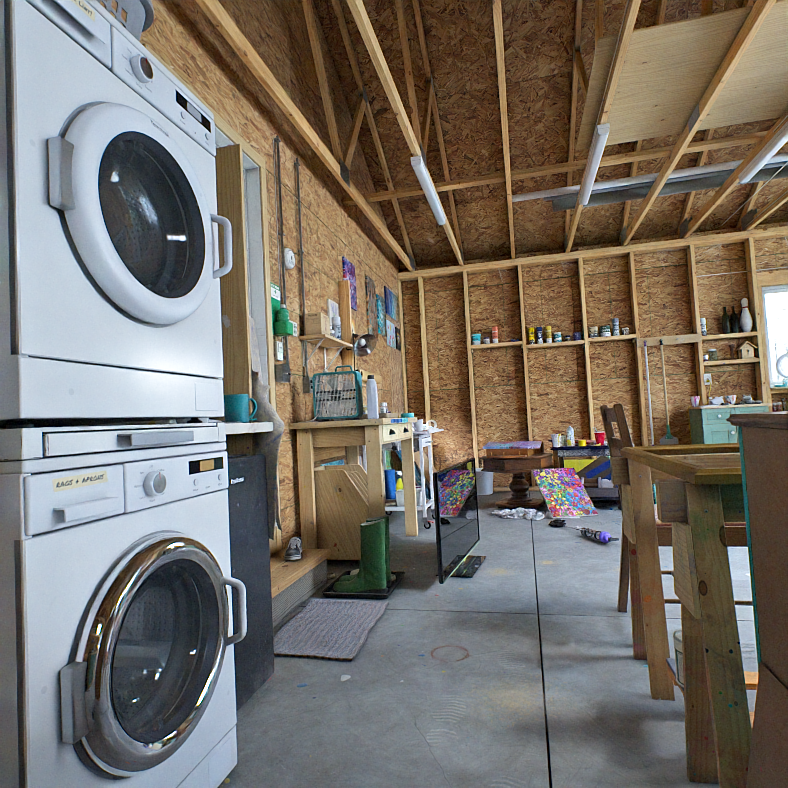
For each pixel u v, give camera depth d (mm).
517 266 6329
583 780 1282
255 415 1913
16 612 843
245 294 1925
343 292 4376
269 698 1749
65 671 883
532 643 2061
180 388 1258
